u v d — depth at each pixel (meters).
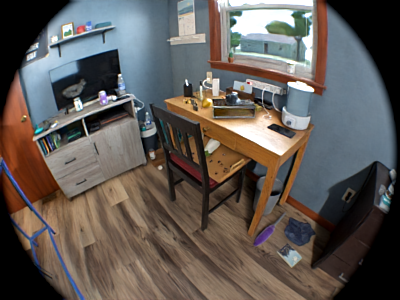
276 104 1.145
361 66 0.536
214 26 1.227
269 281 0.842
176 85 2.069
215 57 1.399
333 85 0.744
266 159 0.807
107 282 0.836
